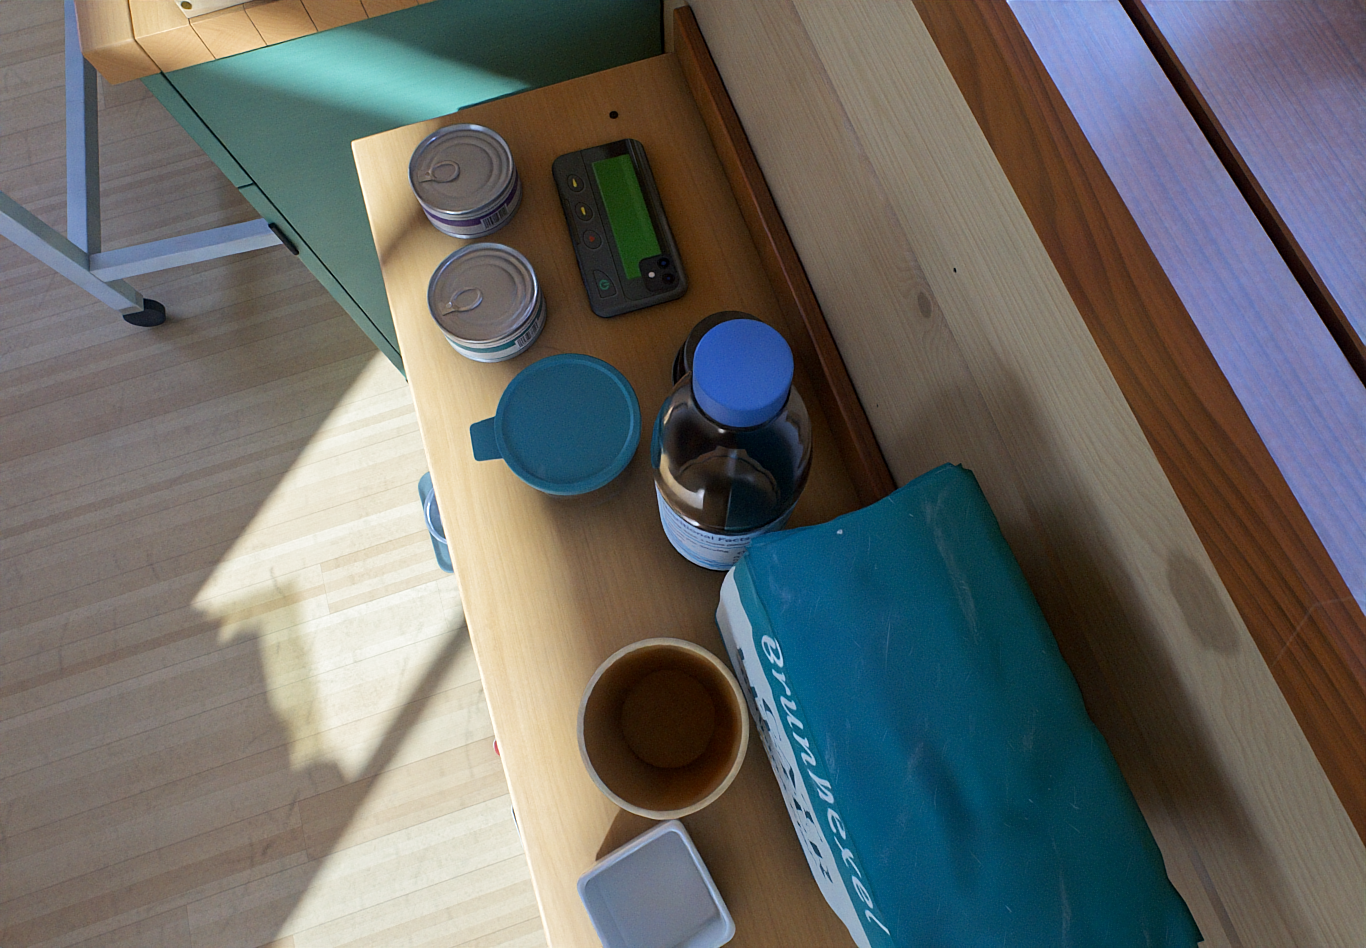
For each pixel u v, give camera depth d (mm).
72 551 1403
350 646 1346
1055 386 312
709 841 507
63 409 1483
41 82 1707
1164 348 192
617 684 470
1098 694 353
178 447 1456
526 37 722
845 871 309
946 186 345
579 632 546
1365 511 173
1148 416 205
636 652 423
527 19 704
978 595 289
